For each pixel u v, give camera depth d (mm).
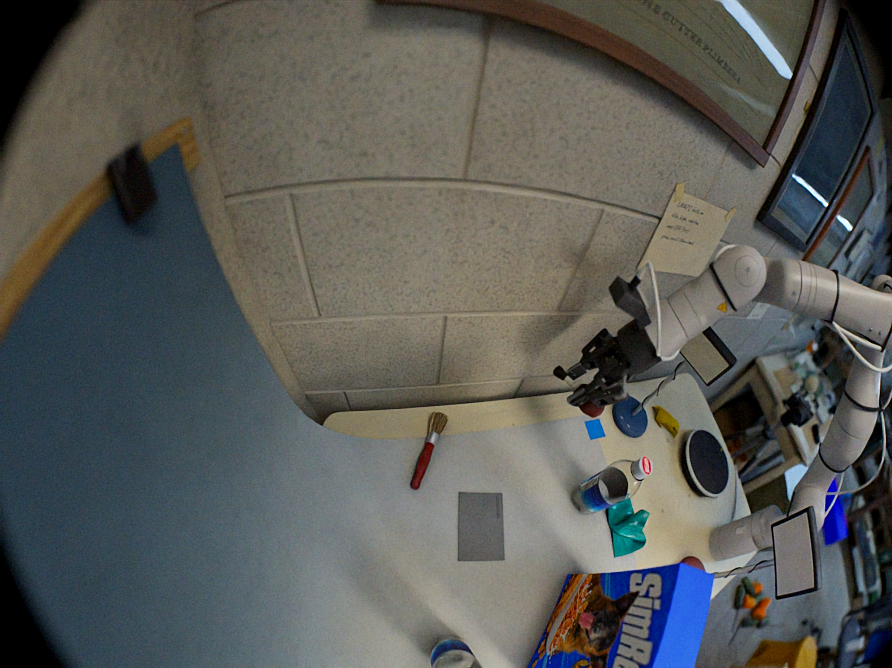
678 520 546
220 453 209
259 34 134
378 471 544
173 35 78
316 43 162
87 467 60
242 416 262
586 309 520
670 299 353
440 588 434
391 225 333
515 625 403
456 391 658
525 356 601
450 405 666
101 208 70
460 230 357
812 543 180
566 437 655
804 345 1318
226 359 239
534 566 476
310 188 275
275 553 272
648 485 600
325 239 326
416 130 253
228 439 227
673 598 204
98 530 55
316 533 386
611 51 186
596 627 287
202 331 198
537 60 209
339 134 237
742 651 670
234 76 154
